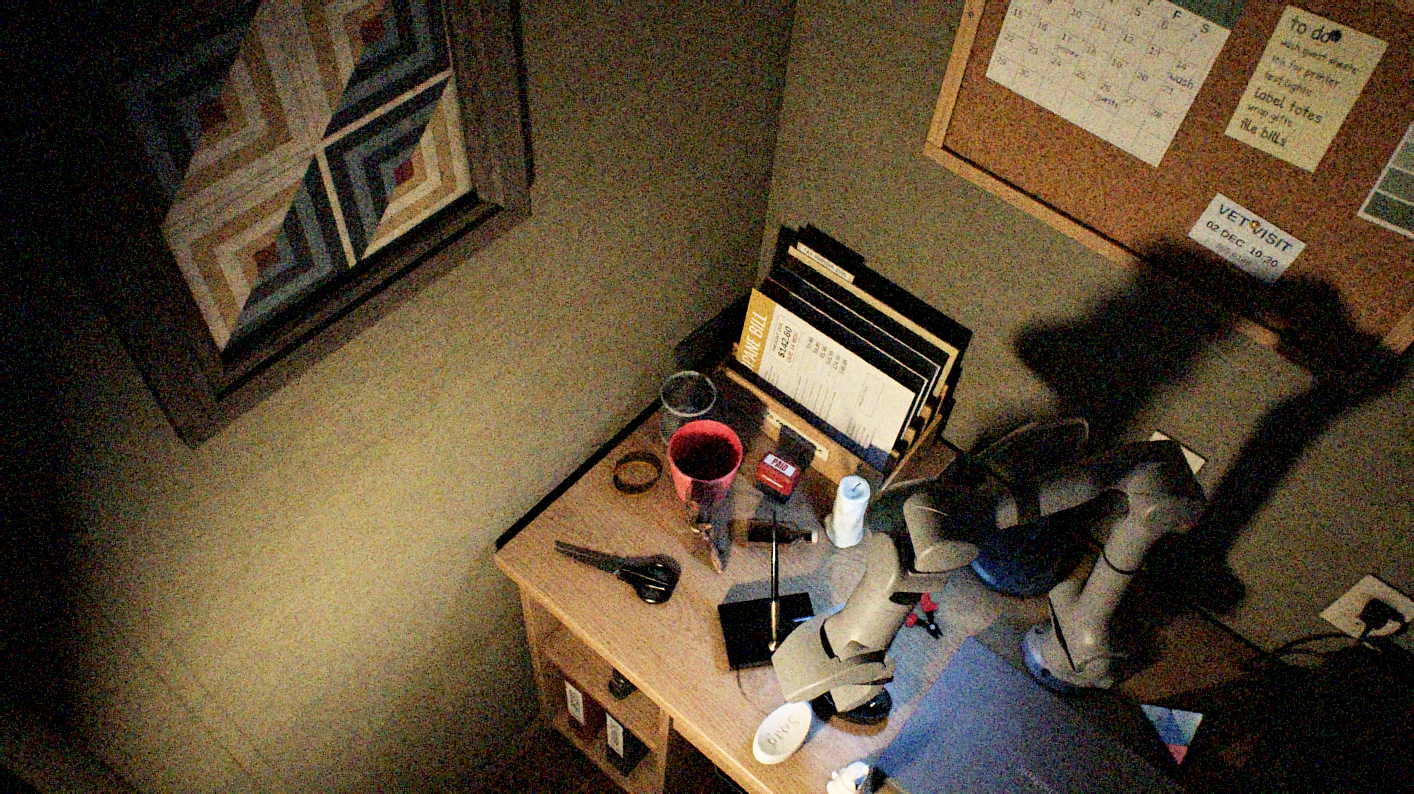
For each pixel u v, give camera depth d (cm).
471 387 123.7
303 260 90.5
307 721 138.1
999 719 135.8
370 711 150.9
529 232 115.3
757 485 156.5
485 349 121.5
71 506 86.6
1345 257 105.0
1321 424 119.4
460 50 89.6
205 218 80.1
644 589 146.7
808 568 150.2
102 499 88.8
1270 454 126.6
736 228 155.7
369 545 125.7
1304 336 113.2
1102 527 154.0
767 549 151.6
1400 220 99.3
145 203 74.4
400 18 83.9
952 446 165.5
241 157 79.5
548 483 154.5
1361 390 111.8
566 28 101.2
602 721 200.6
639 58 113.1
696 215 143.5
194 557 102.1
